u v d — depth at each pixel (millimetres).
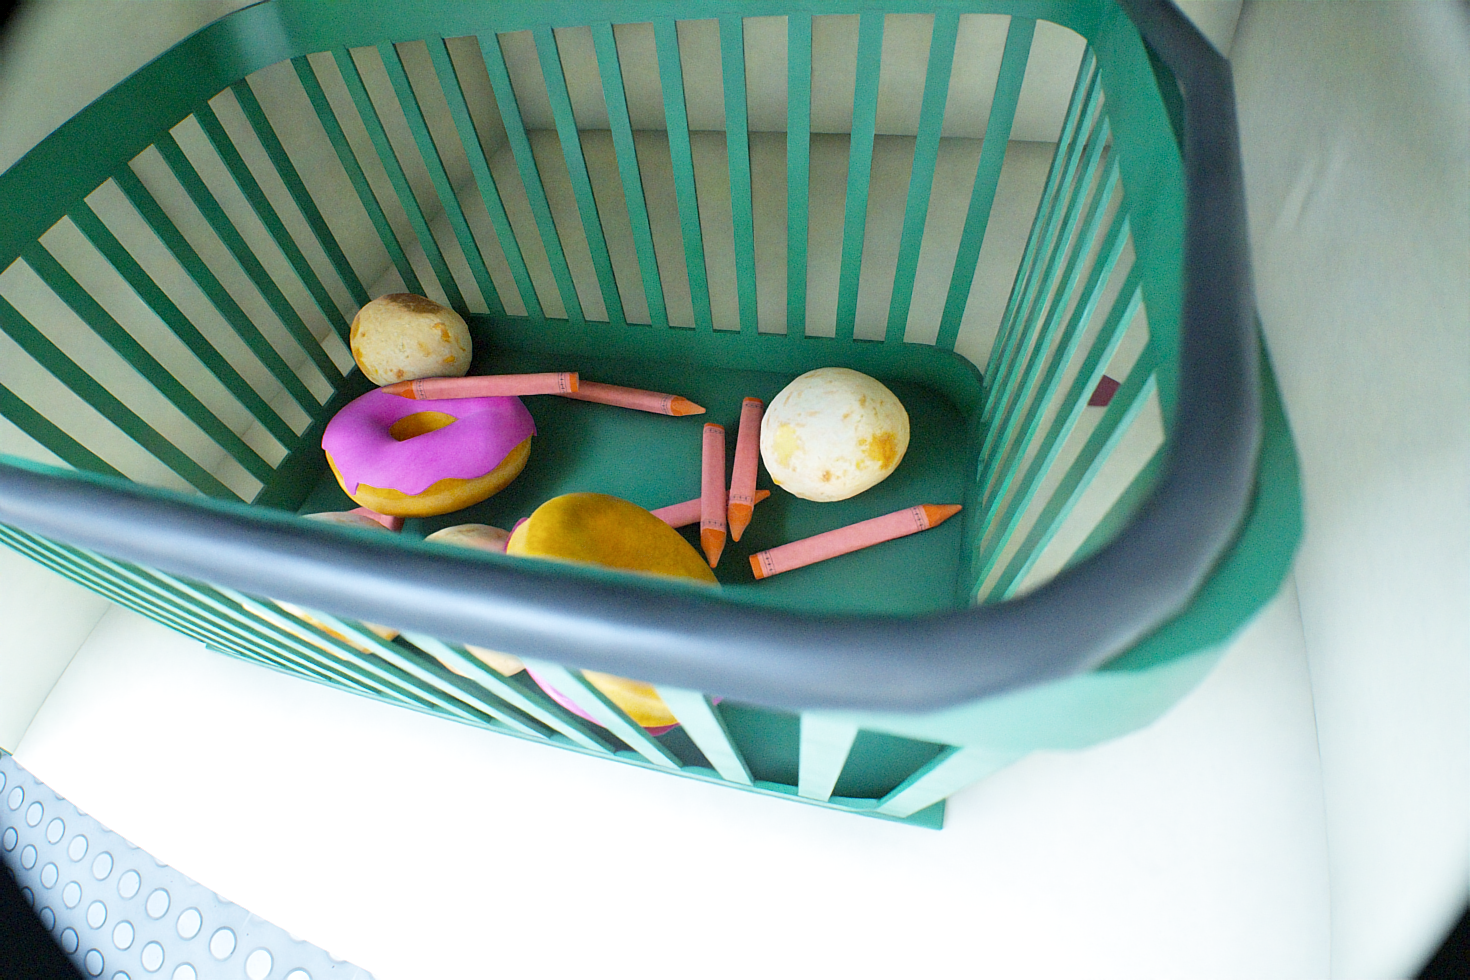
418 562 89
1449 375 214
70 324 340
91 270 347
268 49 355
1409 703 210
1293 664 285
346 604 89
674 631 79
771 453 338
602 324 437
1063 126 281
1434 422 220
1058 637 74
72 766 315
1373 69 273
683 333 426
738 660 76
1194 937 229
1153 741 275
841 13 292
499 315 452
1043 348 255
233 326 362
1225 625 82
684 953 248
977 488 327
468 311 458
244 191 363
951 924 245
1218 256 108
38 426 274
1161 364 144
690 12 306
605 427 415
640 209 378
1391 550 237
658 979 244
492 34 332
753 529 358
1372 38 272
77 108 322
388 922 263
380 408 374
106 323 301
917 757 280
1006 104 300
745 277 390
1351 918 211
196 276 341
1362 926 202
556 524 263
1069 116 272
